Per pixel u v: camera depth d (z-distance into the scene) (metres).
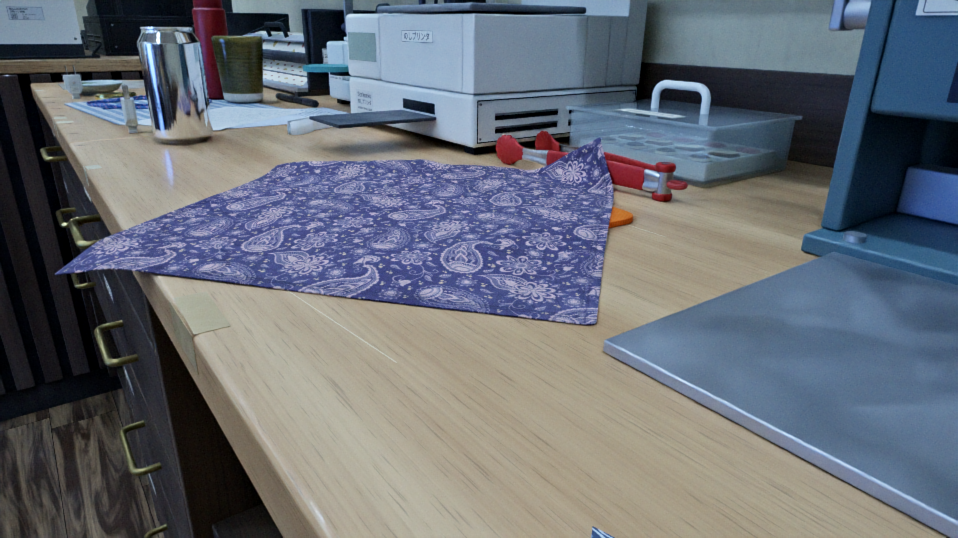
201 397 0.641
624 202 0.499
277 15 1.652
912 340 0.267
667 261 0.373
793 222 0.452
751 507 0.181
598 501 0.183
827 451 0.196
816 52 0.640
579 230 0.411
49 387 1.677
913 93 0.342
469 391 0.238
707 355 0.253
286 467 0.196
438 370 0.252
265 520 0.699
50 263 1.575
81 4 3.169
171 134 0.707
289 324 0.289
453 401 0.231
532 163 0.640
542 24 0.667
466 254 0.366
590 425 0.218
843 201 0.383
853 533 0.172
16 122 1.449
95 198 0.564
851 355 0.254
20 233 1.519
